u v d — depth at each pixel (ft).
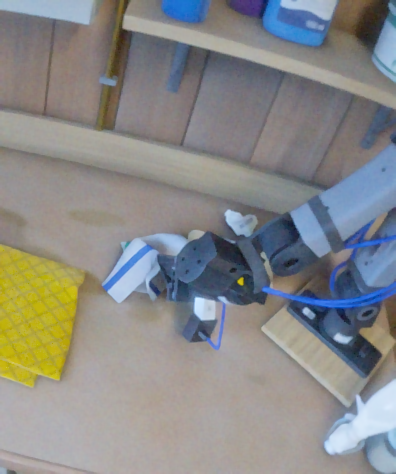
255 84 3.048
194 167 3.526
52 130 3.536
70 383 2.631
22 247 3.149
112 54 3.038
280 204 3.589
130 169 3.652
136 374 2.708
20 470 2.414
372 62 2.406
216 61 2.996
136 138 3.480
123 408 2.579
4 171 3.559
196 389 2.693
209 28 2.278
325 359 2.852
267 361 2.853
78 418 2.518
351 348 2.882
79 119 3.515
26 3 2.222
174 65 3.059
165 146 3.466
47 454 2.385
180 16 2.257
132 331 2.871
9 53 3.230
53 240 3.214
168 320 2.947
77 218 3.358
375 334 3.015
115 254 3.206
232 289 2.361
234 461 2.462
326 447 2.515
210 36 2.231
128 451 2.441
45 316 2.822
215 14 2.413
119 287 2.998
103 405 2.577
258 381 2.765
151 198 3.568
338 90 2.928
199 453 2.472
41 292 2.919
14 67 3.302
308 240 2.153
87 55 3.146
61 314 2.834
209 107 3.243
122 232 3.329
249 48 2.228
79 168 3.672
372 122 3.006
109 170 3.699
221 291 2.355
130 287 3.002
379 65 2.354
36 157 3.693
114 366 2.722
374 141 3.112
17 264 3.022
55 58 3.202
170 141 3.497
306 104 3.057
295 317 3.003
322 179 3.433
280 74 2.956
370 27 2.577
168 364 2.768
